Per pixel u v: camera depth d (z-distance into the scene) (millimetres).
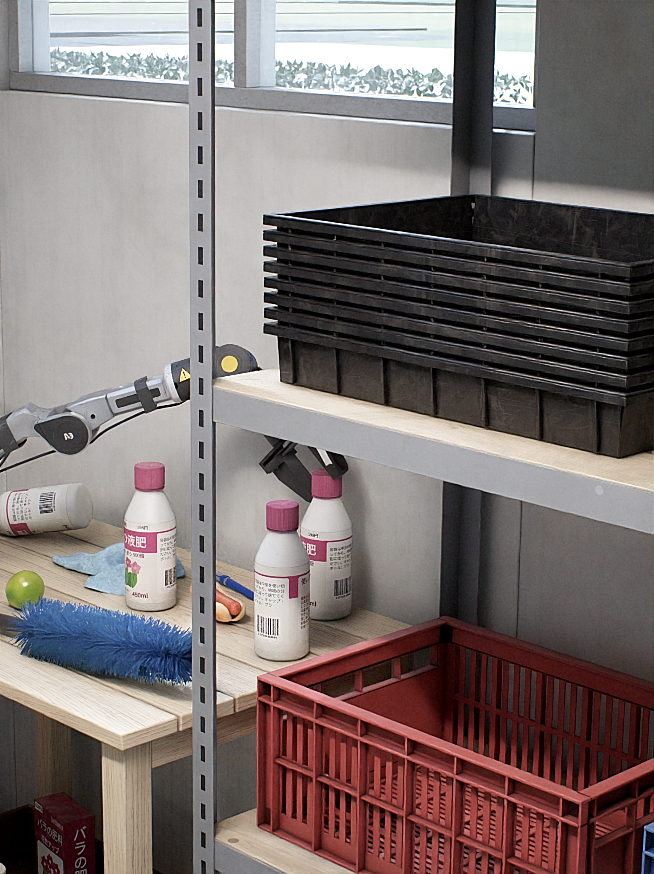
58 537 3102
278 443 2713
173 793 3211
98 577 2838
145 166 3004
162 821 3247
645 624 2426
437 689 2533
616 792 2027
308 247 2139
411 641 2478
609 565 2454
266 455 2739
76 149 3126
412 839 2173
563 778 2514
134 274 3067
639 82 2302
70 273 3191
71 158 3139
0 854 3226
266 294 2189
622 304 1825
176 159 2947
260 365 2881
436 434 1971
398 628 2684
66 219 3175
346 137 2675
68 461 3279
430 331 2012
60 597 2800
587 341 1862
